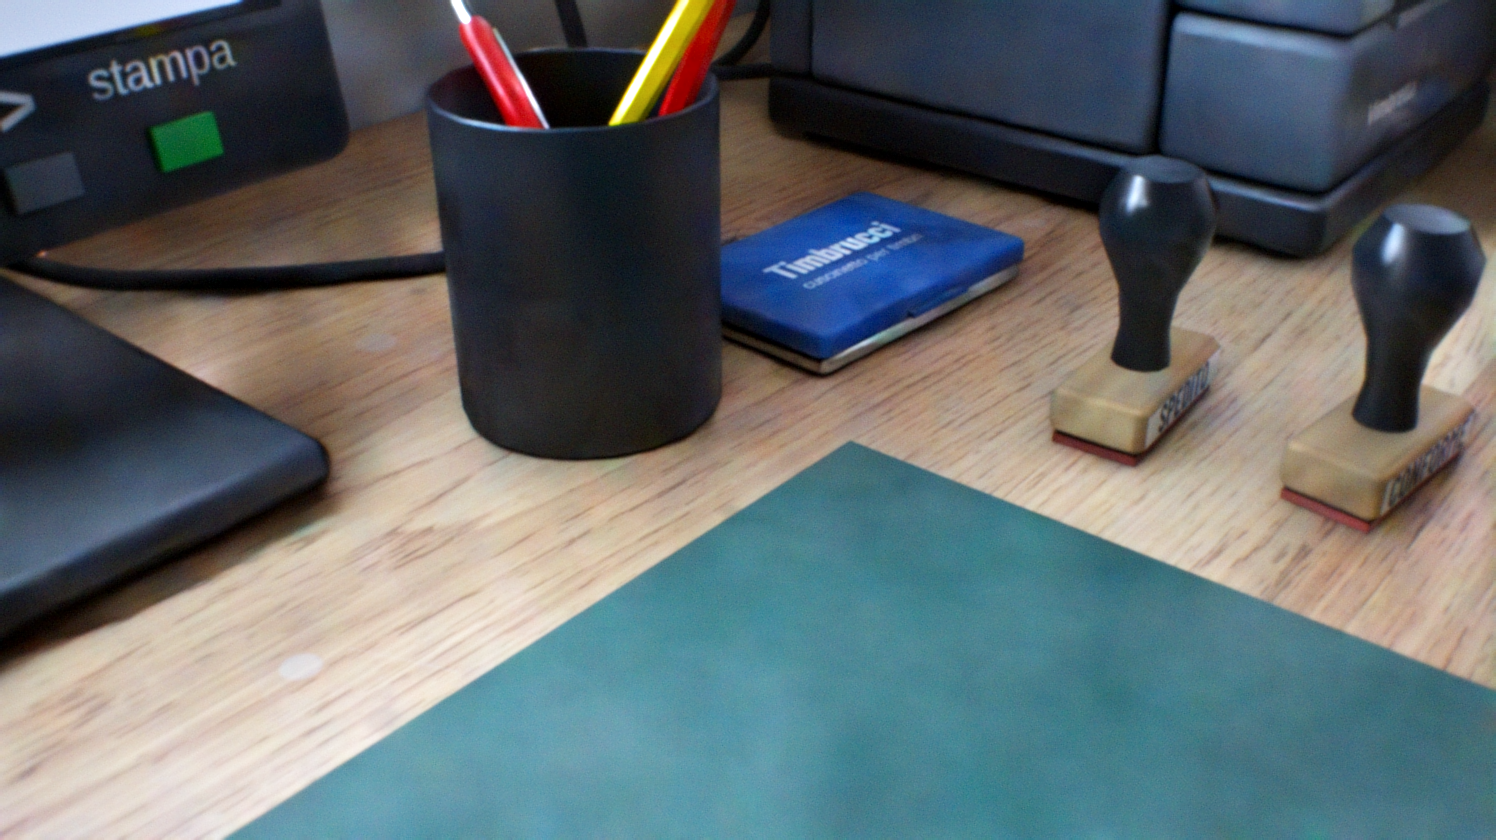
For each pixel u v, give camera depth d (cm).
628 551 39.0
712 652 34.8
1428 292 37.7
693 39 38.7
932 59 61.4
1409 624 36.0
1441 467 42.3
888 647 34.9
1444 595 37.1
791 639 35.2
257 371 48.2
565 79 45.6
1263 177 54.2
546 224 39.5
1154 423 42.4
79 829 30.1
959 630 35.5
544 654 34.7
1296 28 51.8
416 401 46.4
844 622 35.8
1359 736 32.0
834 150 67.2
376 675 34.5
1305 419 45.1
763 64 72.7
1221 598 36.5
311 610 36.8
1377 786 30.7
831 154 66.8
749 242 53.4
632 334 41.5
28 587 34.9
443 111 39.8
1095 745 31.9
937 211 60.5
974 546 38.6
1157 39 54.8
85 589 36.0
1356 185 55.4
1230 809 30.1
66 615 36.6
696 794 30.6
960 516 39.9
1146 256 41.4
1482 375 47.7
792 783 30.9
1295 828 29.6
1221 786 30.7
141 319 51.8
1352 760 31.4
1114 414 42.1
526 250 40.0
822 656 34.6
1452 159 66.3
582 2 79.8
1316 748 31.7
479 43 43.3
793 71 66.5
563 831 29.7
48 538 36.3
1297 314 51.8
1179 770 31.2
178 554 38.9
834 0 63.4
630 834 29.6
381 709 33.5
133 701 33.7
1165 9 54.3
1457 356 48.9
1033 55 58.3
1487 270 55.2
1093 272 55.0
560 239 39.7
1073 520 40.2
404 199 62.0
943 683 33.8
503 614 36.6
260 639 35.7
